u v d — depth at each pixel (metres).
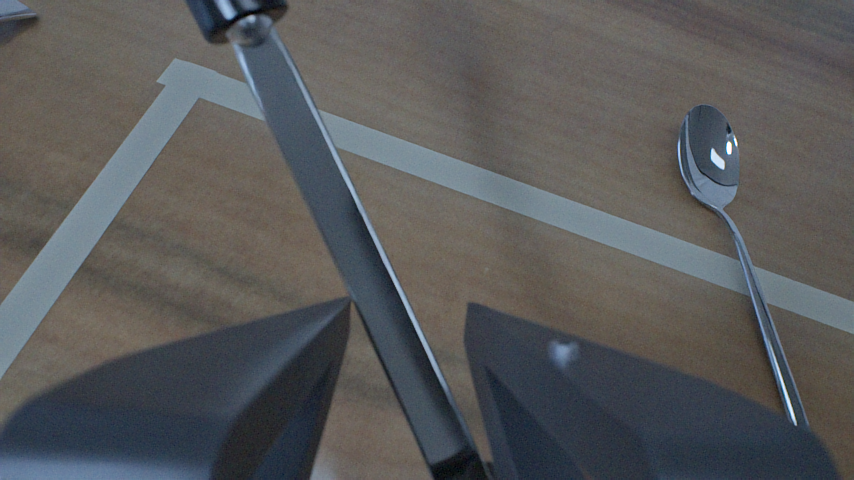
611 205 0.314
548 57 0.360
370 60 0.340
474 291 0.280
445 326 0.269
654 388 0.072
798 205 0.331
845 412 0.276
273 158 0.300
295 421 0.100
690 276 0.300
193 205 0.281
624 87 0.357
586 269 0.294
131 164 0.287
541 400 0.084
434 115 0.327
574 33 0.374
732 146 0.327
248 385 0.064
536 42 0.365
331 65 0.334
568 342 0.086
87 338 0.246
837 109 0.373
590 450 0.069
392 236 0.288
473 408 0.254
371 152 0.309
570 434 0.074
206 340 0.080
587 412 0.070
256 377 0.067
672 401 0.068
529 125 0.333
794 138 0.356
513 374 0.097
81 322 0.249
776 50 0.392
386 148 0.312
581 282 0.290
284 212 0.286
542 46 0.364
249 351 0.077
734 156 0.326
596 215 0.310
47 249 0.261
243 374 0.068
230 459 0.056
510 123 0.332
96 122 0.296
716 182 0.327
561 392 0.077
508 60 0.355
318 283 0.271
